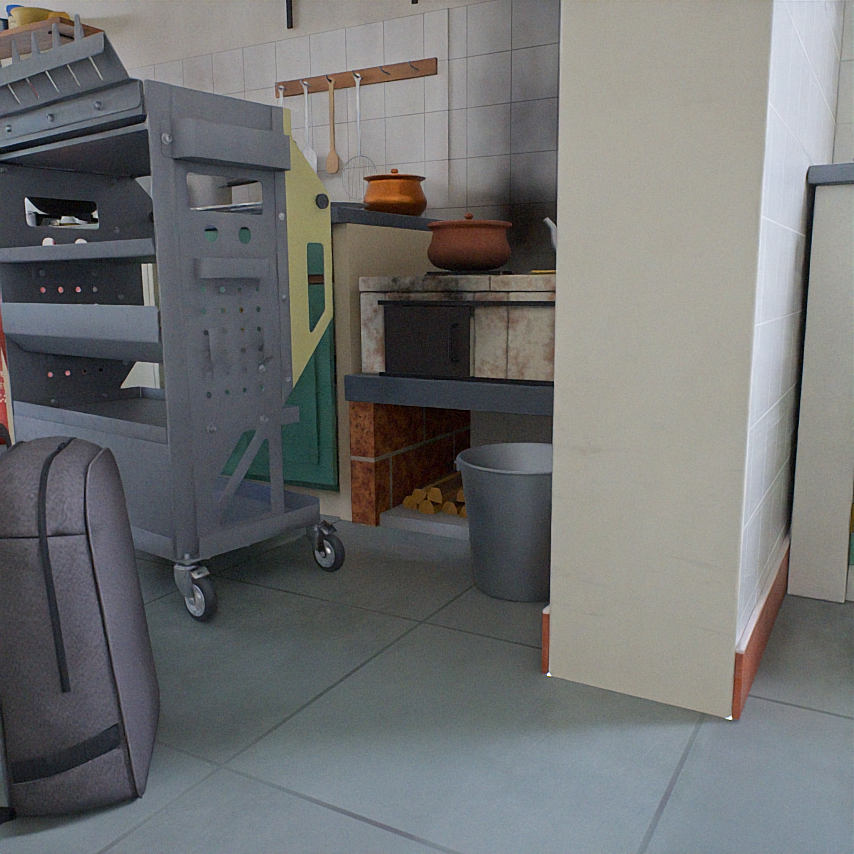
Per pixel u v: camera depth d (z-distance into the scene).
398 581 1.846
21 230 1.961
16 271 1.962
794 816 1.027
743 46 1.105
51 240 2.732
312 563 1.969
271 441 1.796
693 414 1.214
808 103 1.512
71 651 0.981
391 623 1.619
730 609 1.231
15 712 0.980
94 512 1.007
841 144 2.072
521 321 1.962
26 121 1.738
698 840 0.985
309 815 1.036
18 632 0.959
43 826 1.019
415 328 2.098
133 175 2.152
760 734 1.213
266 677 1.400
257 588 1.810
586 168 1.235
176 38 3.090
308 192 1.801
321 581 1.849
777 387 1.440
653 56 1.164
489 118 2.530
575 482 1.322
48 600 0.960
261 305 1.736
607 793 1.076
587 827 1.010
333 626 1.606
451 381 2.044
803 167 1.523
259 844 0.983
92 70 1.499
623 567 1.304
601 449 1.292
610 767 1.134
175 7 3.069
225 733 1.227
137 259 1.751
